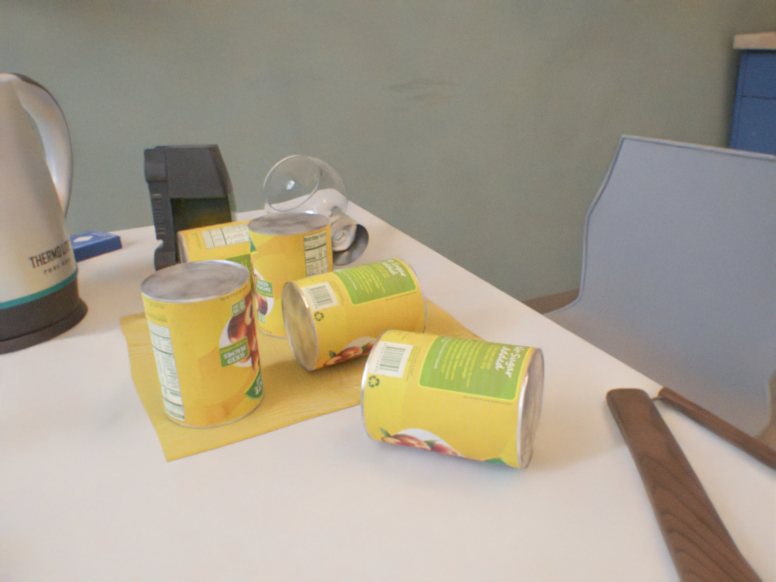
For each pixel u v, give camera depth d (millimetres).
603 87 2048
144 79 1553
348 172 1816
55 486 439
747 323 980
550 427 472
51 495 431
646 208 1130
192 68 1585
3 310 622
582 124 2060
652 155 1110
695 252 1061
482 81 1885
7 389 567
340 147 1785
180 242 726
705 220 1040
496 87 1908
